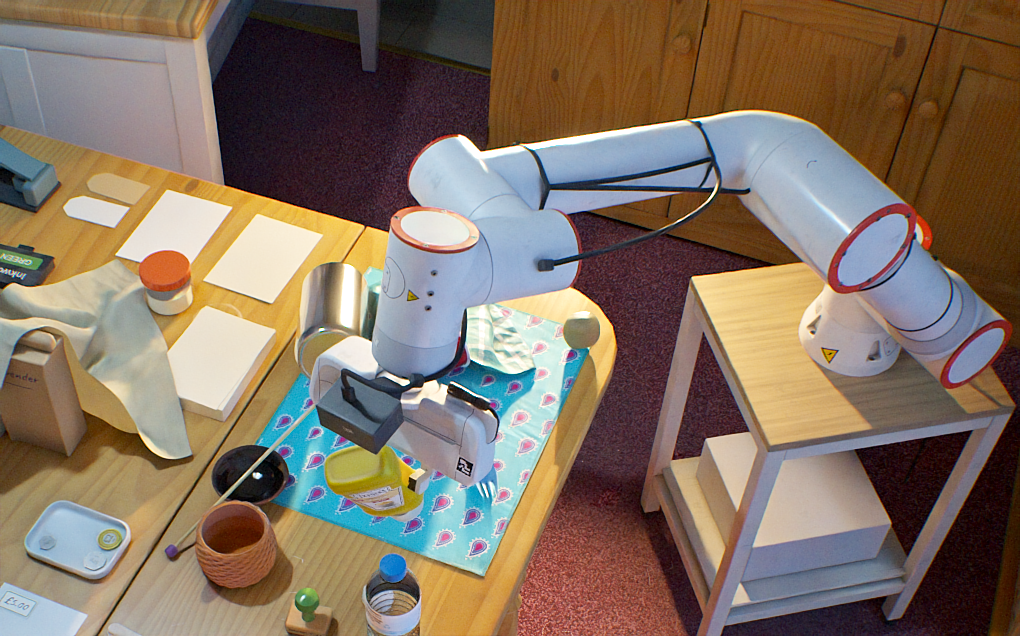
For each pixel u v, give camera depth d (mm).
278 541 1521
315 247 1823
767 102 2559
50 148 1954
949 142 2468
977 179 2497
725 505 2215
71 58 1998
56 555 1502
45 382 1486
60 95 2059
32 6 1918
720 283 2011
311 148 3132
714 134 1415
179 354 1666
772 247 2820
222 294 1765
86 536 1518
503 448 1606
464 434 1248
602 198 1361
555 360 1696
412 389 1275
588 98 2719
